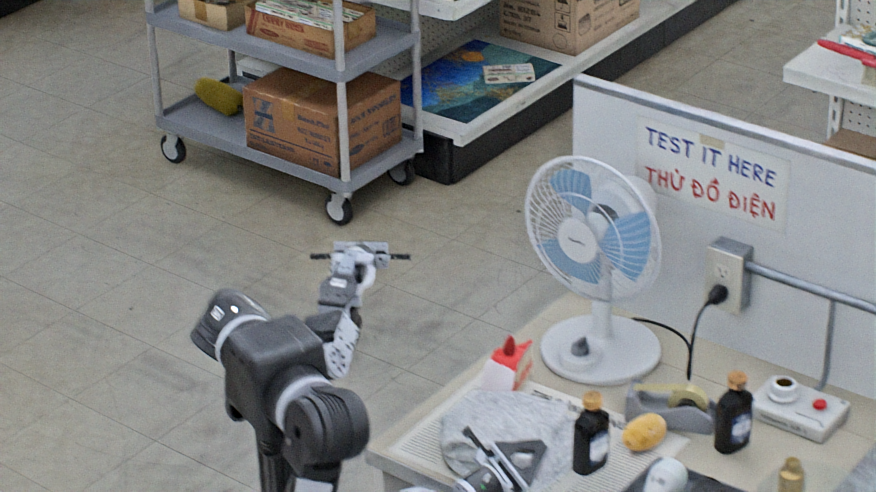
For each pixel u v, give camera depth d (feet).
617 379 10.618
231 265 17.715
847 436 10.114
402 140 18.759
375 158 18.441
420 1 18.228
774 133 10.173
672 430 10.237
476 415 10.178
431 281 17.362
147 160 19.628
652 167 10.759
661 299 11.119
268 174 19.275
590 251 10.298
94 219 18.561
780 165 10.188
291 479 9.053
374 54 17.638
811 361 10.592
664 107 10.524
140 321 16.898
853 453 9.976
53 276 17.624
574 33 20.004
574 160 10.304
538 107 19.816
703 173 10.545
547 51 20.282
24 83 21.398
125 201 18.866
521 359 10.538
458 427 9.981
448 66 20.009
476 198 18.707
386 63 19.793
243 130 19.057
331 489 8.915
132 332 16.741
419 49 18.210
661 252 10.975
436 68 19.973
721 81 20.893
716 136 10.390
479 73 19.835
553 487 9.831
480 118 18.920
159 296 17.264
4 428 15.483
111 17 22.979
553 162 10.390
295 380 8.930
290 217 18.483
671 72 21.127
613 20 20.569
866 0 14.888
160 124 19.264
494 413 10.243
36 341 16.645
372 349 16.403
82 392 15.929
